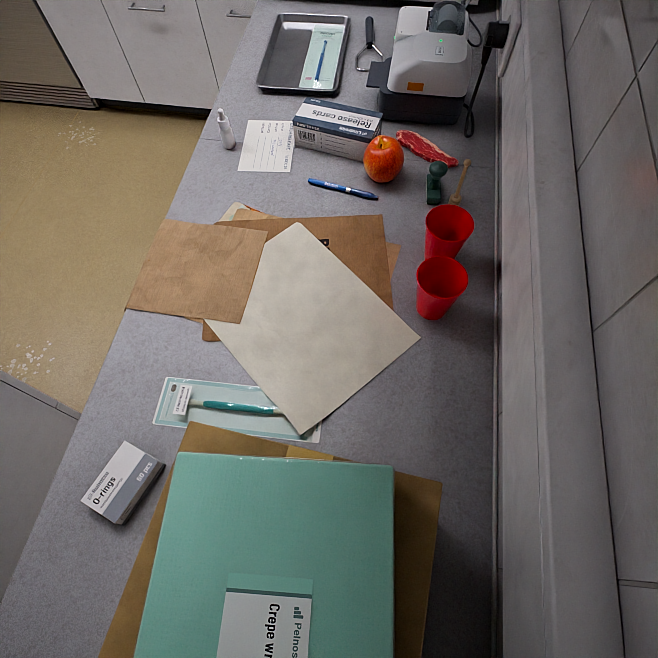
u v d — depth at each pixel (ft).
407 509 1.363
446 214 2.408
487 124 3.052
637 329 1.109
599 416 1.213
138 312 2.463
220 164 2.954
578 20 1.817
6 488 3.232
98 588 1.868
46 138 7.487
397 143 2.651
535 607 1.096
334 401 2.195
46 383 5.501
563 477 1.144
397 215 2.718
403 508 1.365
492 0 3.716
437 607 1.803
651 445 0.994
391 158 2.631
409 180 2.843
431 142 2.990
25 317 5.933
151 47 6.432
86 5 6.054
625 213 1.245
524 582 1.181
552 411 1.221
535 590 1.109
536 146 1.674
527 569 1.173
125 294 6.051
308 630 1.066
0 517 3.215
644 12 1.299
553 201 1.553
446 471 2.039
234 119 3.148
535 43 1.955
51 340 5.767
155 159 7.191
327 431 2.137
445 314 2.403
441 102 2.886
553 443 1.183
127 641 1.232
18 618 1.827
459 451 2.077
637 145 1.233
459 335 2.344
